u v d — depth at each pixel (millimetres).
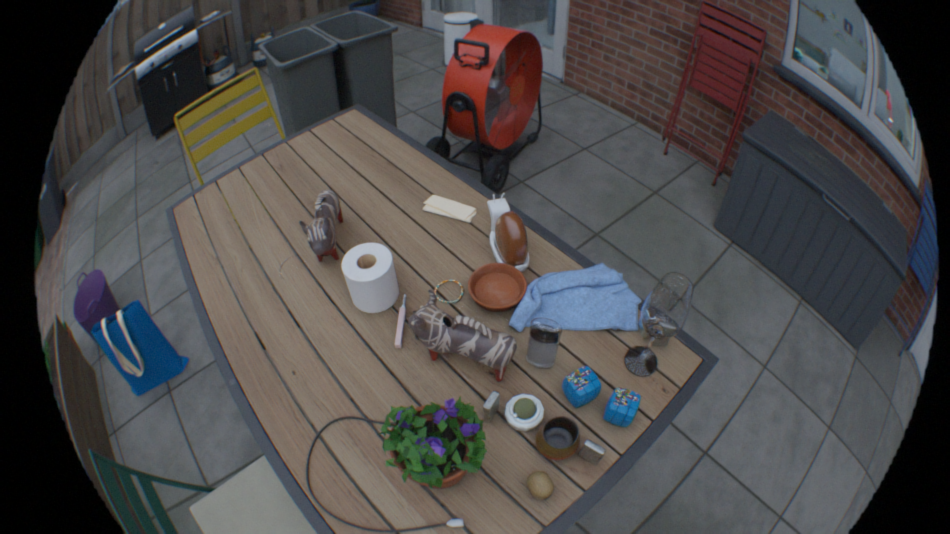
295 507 845
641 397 804
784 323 1766
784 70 1783
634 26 2459
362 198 1185
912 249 1381
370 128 1425
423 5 4000
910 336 1383
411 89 3161
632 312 930
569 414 787
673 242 2112
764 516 1163
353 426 766
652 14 2298
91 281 1644
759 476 1291
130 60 2727
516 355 874
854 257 1469
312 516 638
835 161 1683
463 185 1215
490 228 1105
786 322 1769
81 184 2769
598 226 2181
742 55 1917
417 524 646
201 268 1018
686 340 885
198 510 780
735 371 1621
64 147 2343
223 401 1519
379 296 906
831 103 1610
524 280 965
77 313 1478
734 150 2376
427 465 582
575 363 860
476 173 2452
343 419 774
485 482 702
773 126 1824
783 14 1567
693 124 2533
